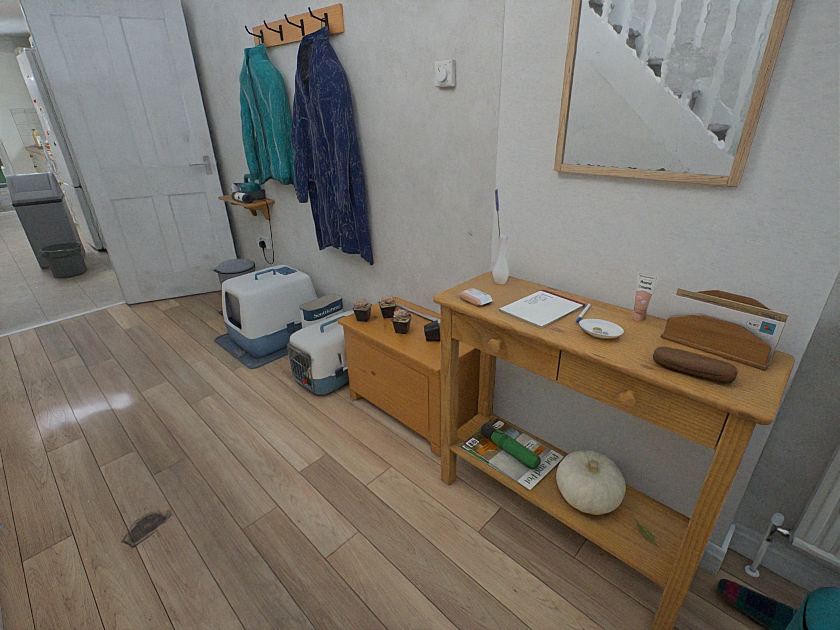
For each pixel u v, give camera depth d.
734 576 1.345
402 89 1.782
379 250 2.243
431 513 1.575
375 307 2.124
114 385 2.357
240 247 3.510
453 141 1.689
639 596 1.296
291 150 2.404
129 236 3.148
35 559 1.448
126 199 3.056
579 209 1.280
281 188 2.738
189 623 1.256
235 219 3.396
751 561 1.385
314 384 2.170
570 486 1.296
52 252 3.765
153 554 1.454
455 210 1.796
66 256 3.833
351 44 1.901
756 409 0.835
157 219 3.176
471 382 1.833
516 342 1.209
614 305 1.271
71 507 1.635
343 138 1.924
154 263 3.279
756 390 0.889
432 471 1.755
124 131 2.893
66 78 2.680
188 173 3.123
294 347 2.197
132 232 3.144
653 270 1.190
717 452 0.918
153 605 1.305
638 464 1.424
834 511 1.132
